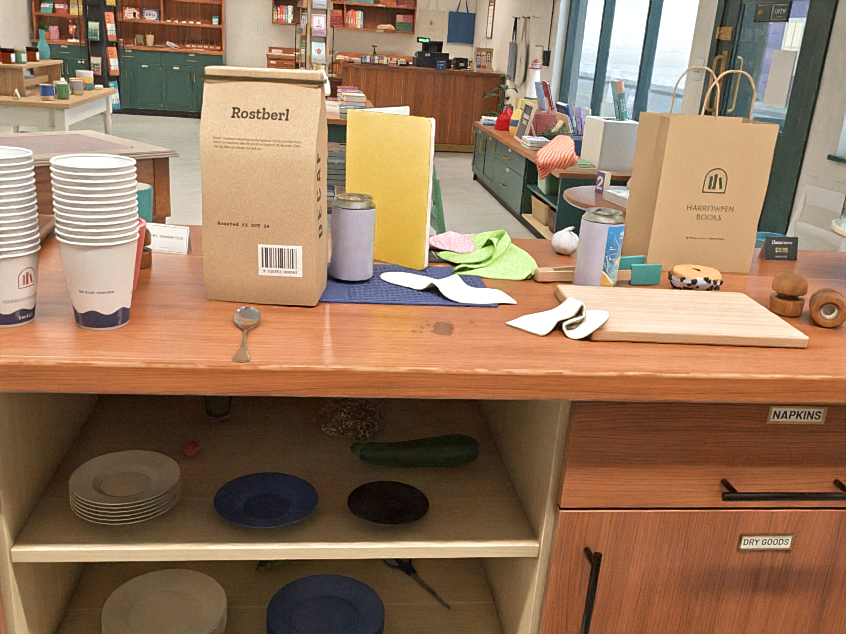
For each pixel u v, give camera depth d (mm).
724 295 1262
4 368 893
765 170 1418
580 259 1271
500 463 1328
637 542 1103
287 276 1104
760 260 1575
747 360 1049
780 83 3933
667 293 1250
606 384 984
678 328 1095
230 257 1099
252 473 1245
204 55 10837
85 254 945
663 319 1127
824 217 3535
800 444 1081
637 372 987
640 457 1059
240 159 1057
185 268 1262
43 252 1290
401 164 1301
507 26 9511
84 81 5795
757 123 1442
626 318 1120
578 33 7552
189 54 10811
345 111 5073
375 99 9355
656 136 1427
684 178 1396
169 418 1396
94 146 3228
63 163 968
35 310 1042
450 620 1322
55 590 1226
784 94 3897
